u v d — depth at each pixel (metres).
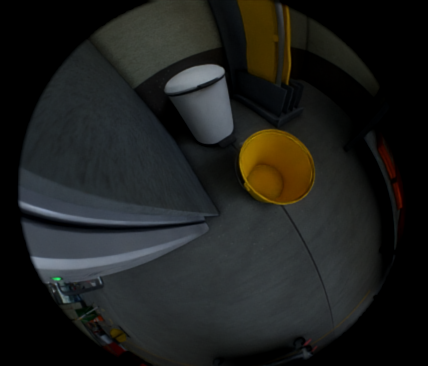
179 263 0.473
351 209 0.295
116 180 0.072
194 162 0.593
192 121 0.415
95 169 0.052
